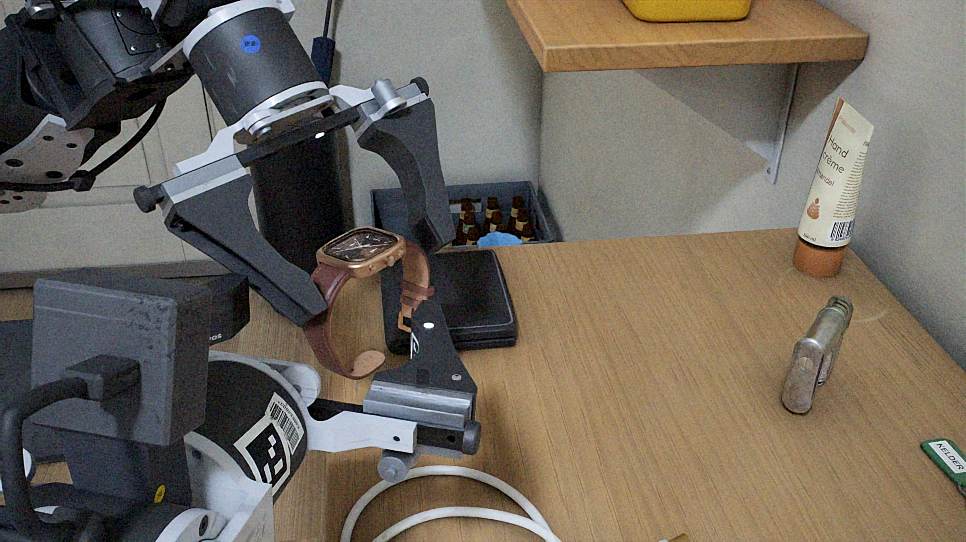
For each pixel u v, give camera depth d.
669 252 0.740
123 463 0.248
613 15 0.762
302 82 0.453
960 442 0.550
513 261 0.727
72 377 0.220
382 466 0.346
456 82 2.089
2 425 0.194
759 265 0.723
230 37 0.446
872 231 0.739
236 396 0.307
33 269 2.209
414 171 0.495
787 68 0.857
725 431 0.557
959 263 0.631
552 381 0.597
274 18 0.458
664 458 0.537
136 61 0.493
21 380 1.925
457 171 2.215
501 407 0.575
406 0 1.972
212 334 0.417
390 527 0.483
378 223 2.222
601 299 0.681
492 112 2.142
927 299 0.670
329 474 0.524
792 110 0.866
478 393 0.587
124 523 0.241
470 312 0.634
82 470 0.253
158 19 0.504
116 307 0.235
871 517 0.498
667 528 0.491
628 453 0.540
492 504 0.505
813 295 0.687
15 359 1.986
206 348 0.254
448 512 0.494
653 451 0.542
